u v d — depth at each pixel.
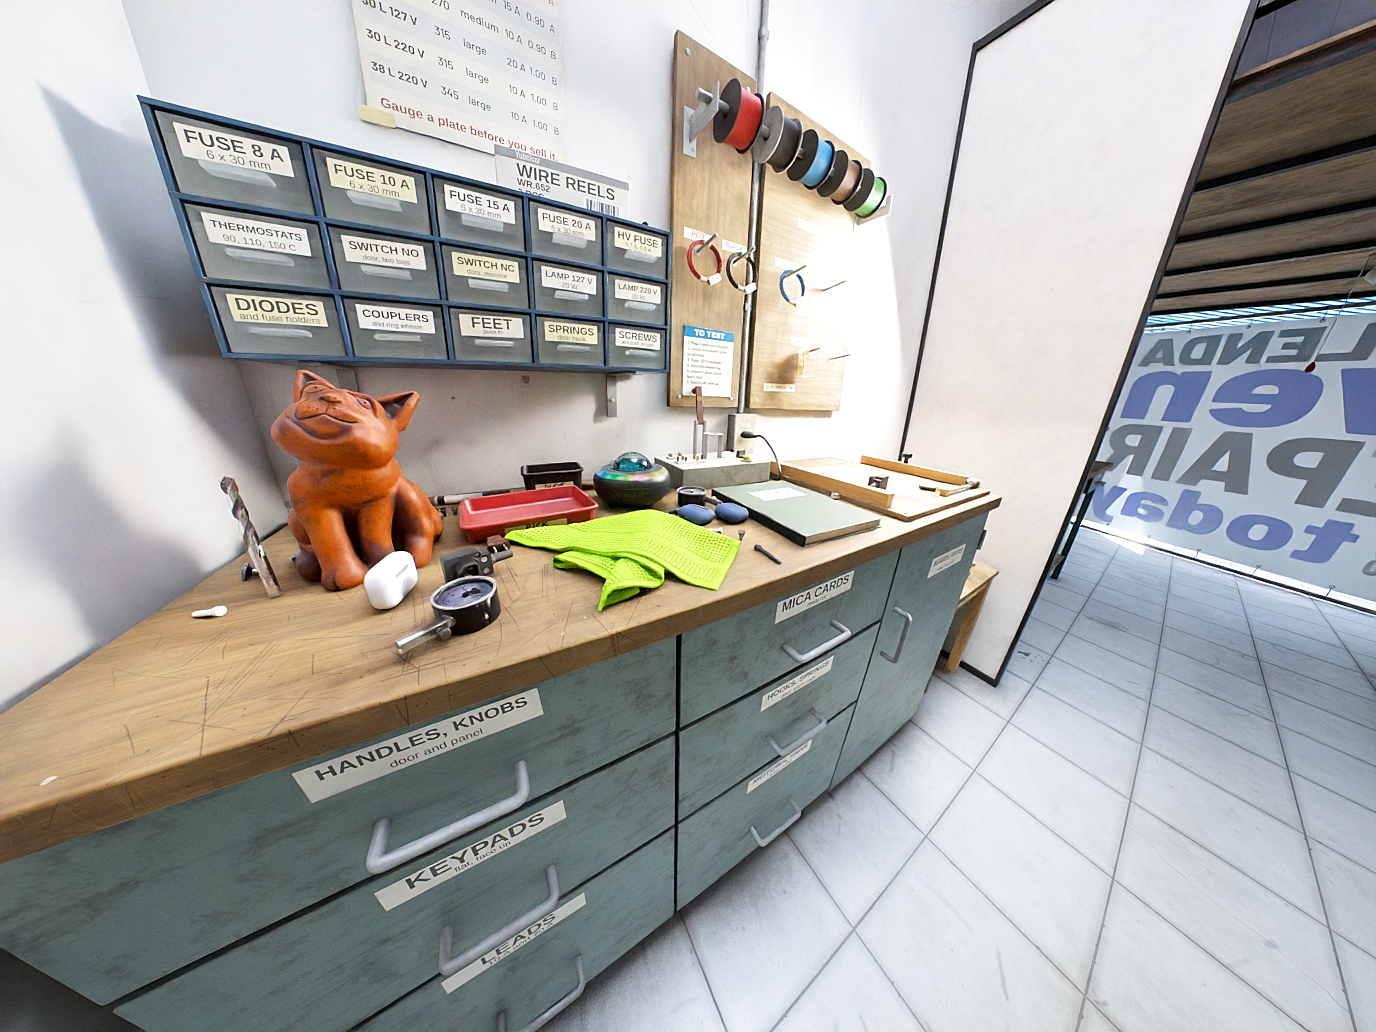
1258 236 1.249
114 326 0.295
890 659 0.687
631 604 0.340
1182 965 0.586
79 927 0.168
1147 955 0.601
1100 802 0.877
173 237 0.366
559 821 0.357
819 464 1.101
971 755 1.022
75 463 0.254
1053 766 0.980
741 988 0.575
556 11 0.508
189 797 0.170
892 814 0.865
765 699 0.505
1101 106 0.837
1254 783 0.909
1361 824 0.799
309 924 0.241
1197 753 1.004
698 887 0.610
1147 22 0.744
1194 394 2.425
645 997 0.560
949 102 1.058
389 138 0.464
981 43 1.014
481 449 0.667
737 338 0.877
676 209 0.698
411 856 0.232
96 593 0.257
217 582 0.327
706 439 0.794
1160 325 2.557
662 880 0.525
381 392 0.555
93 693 0.196
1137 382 2.731
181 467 0.351
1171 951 0.604
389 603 0.298
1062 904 0.680
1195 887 0.695
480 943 0.307
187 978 0.205
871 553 0.509
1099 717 1.145
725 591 0.370
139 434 0.309
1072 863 0.749
